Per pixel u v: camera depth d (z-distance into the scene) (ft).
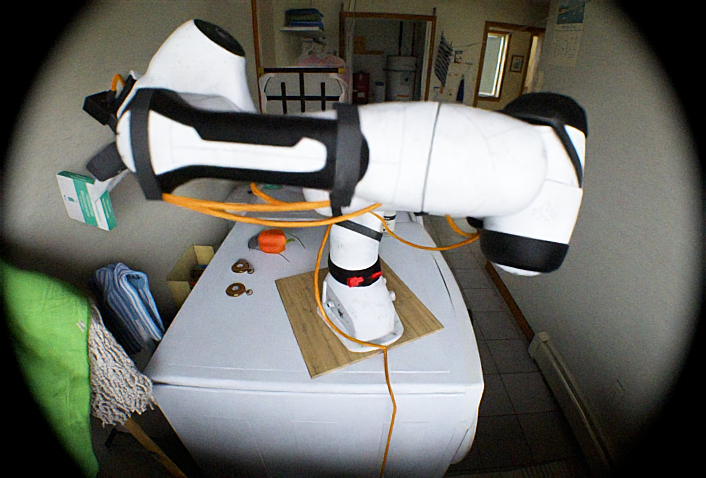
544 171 0.869
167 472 2.805
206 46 1.033
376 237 2.112
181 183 0.953
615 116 4.002
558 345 5.286
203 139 0.860
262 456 2.464
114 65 2.108
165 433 2.856
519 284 6.755
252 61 5.481
